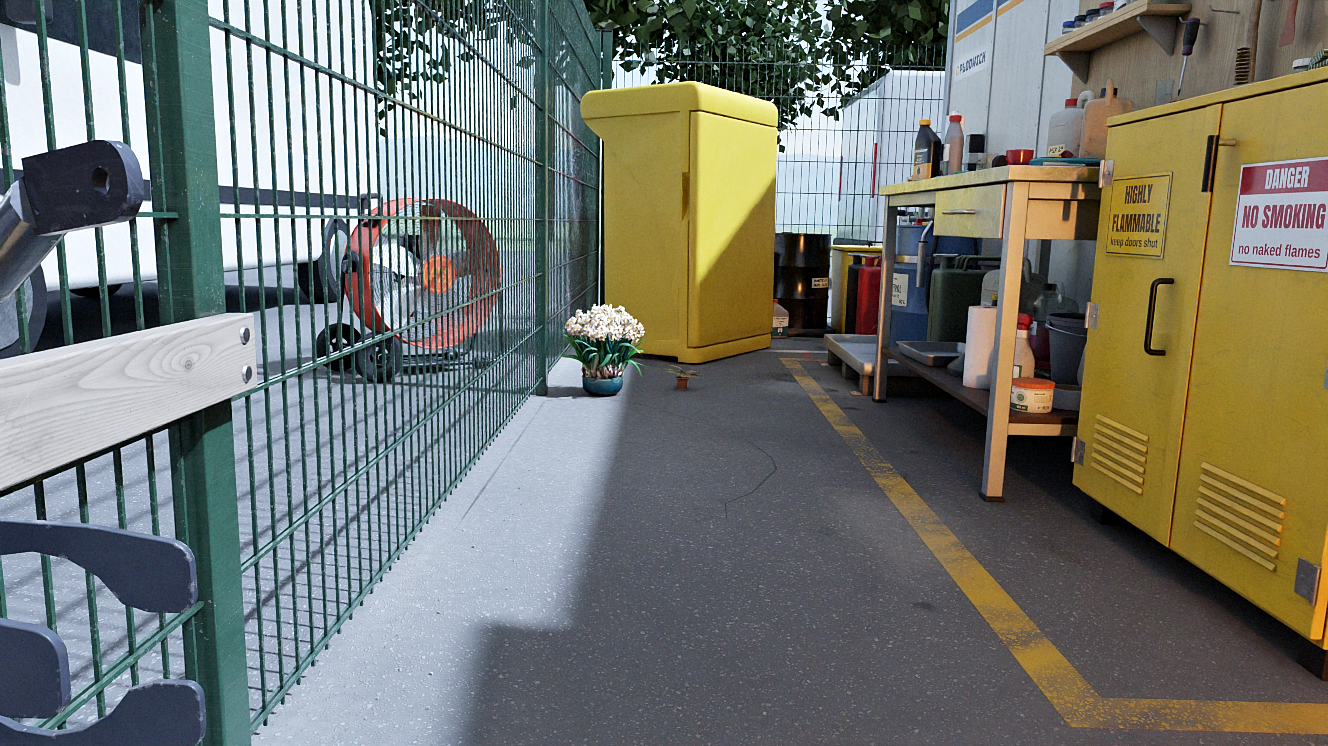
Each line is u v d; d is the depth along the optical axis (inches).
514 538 75.55
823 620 61.18
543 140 130.29
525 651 55.90
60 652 13.13
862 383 142.22
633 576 68.03
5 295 13.44
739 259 178.06
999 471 88.06
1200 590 67.69
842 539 77.00
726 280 174.39
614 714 49.00
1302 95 54.92
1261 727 49.00
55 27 145.87
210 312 36.01
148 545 16.62
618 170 173.56
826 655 56.22
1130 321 74.74
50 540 16.63
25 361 24.31
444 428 77.53
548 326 143.34
